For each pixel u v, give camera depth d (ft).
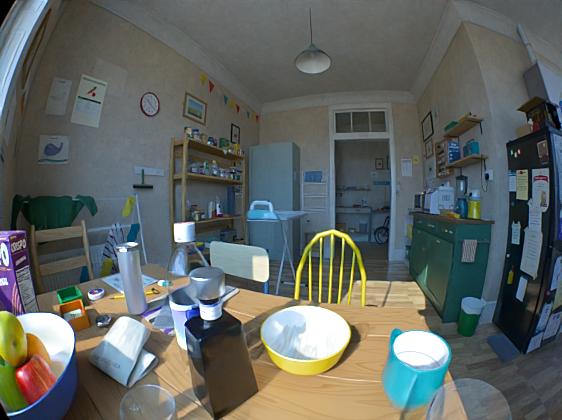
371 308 1.493
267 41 6.801
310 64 5.401
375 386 0.726
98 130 3.617
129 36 3.677
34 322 0.331
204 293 0.594
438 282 5.074
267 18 5.489
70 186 2.964
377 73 8.601
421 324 1.149
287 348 1.034
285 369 0.783
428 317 4.864
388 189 16.285
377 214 16.732
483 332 3.298
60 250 2.649
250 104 11.925
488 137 3.722
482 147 4.128
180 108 6.707
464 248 3.976
